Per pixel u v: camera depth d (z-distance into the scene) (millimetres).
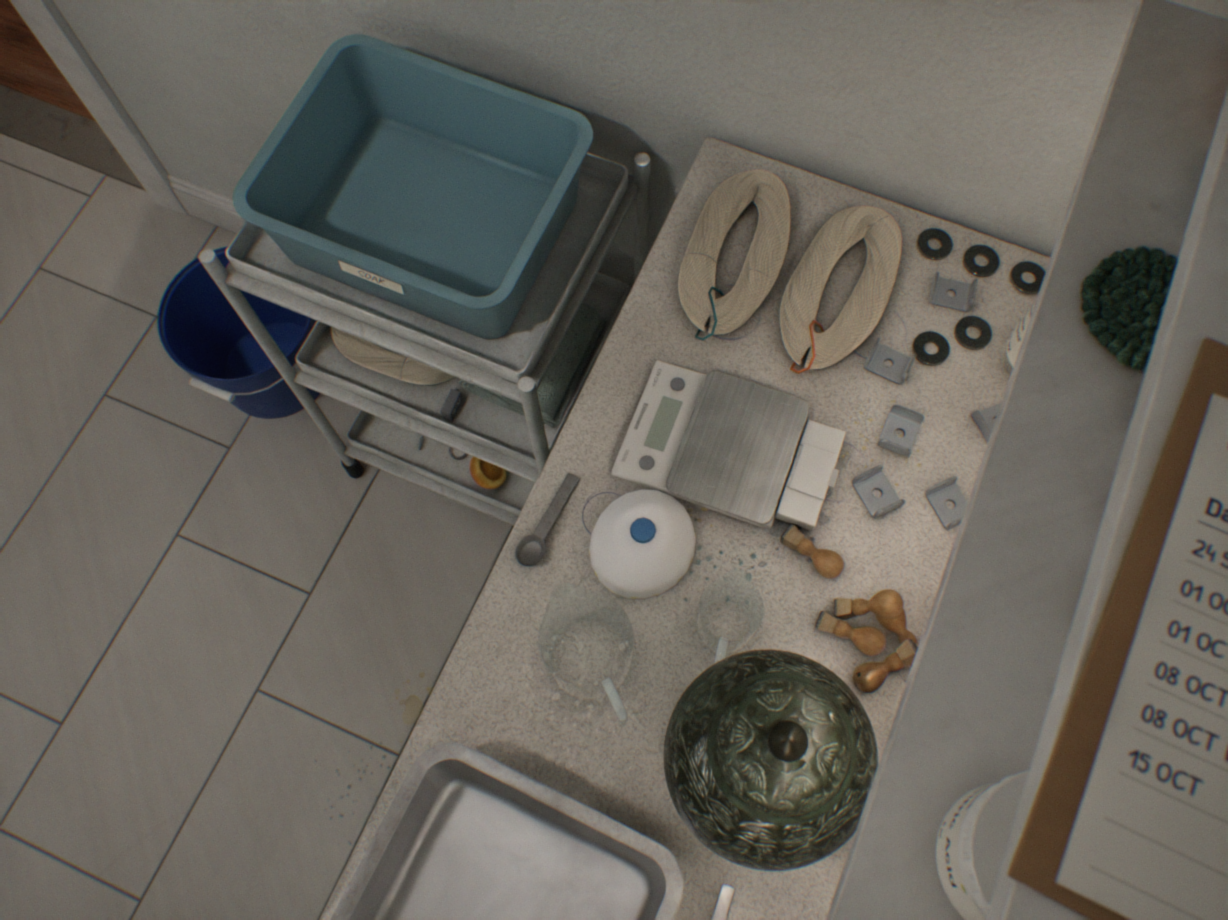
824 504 1229
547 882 1081
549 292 1472
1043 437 773
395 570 2140
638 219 1615
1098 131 868
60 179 2474
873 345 1277
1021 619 725
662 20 1290
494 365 1395
